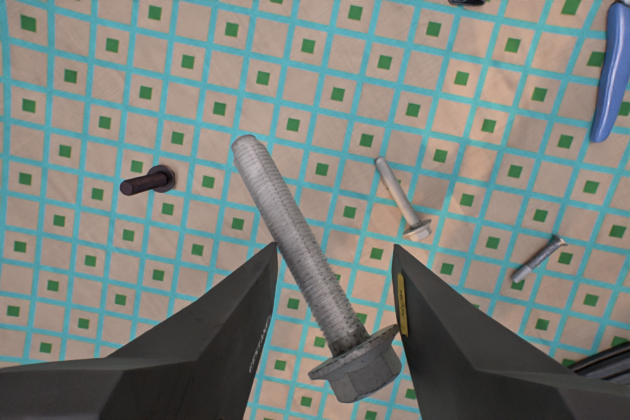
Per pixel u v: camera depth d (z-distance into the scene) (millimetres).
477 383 69
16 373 52
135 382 54
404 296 106
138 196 406
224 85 381
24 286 430
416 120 380
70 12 376
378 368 107
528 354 73
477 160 384
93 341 439
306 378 436
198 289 422
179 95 385
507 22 360
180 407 68
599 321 409
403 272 107
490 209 393
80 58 383
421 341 96
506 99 373
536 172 384
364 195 395
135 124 392
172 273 420
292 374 436
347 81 376
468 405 73
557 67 366
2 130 399
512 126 377
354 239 404
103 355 442
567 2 356
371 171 391
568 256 398
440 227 398
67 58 383
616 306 405
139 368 55
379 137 384
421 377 98
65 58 383
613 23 350
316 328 425
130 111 390
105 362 63
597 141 367
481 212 394
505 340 77
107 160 400
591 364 409
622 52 350
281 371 436
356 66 373
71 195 409
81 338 439
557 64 365
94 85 387
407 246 403
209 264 416
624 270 398
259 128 388
